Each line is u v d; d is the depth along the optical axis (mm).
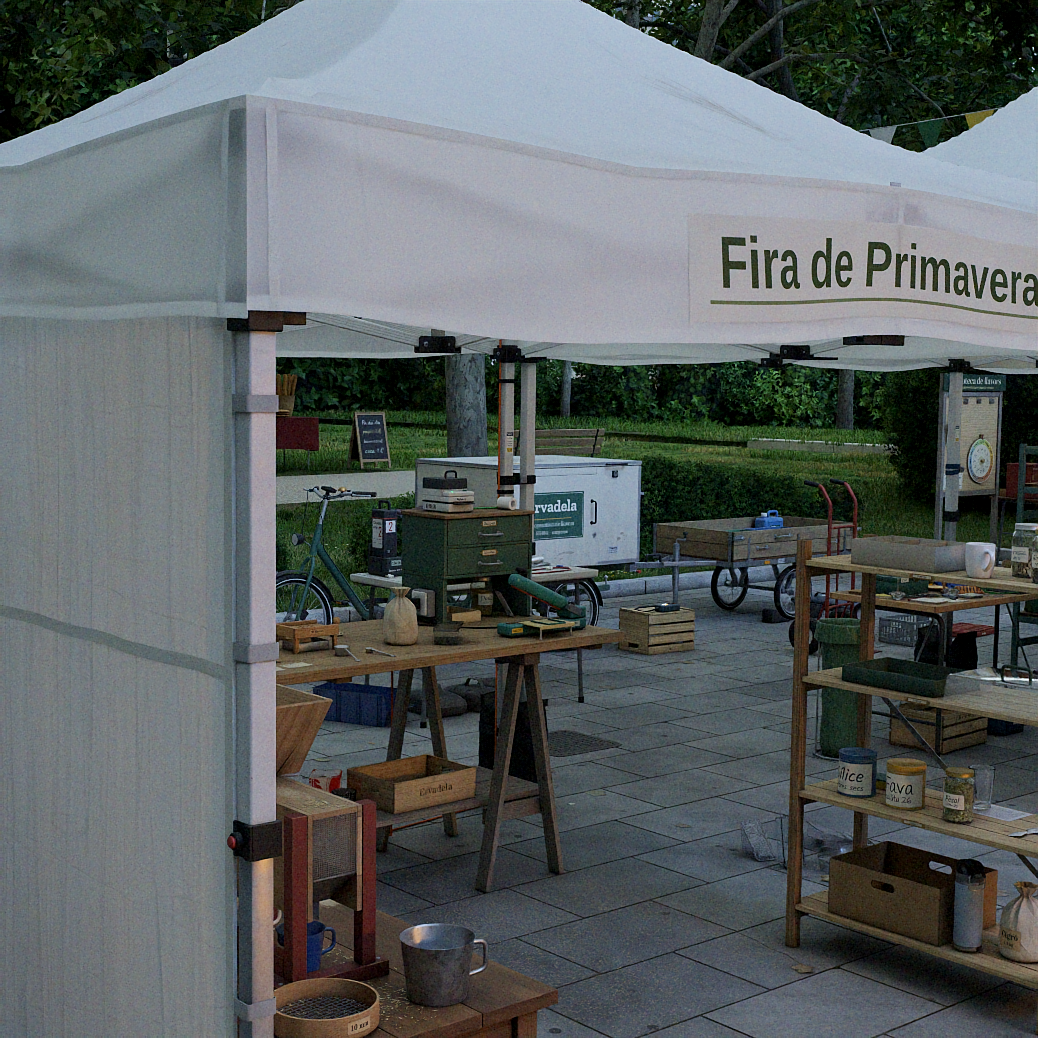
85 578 2788
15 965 3101
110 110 4185
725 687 9334
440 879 5693
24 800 3042
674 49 4315
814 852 6081
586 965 4877
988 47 15266
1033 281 3611
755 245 2998
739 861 5954
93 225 2671
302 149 2364
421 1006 2994
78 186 2717
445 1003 2994
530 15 4065
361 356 6175
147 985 2681
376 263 2470
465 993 3028
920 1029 4428
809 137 3902
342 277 2416
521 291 2654
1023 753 7760
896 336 3370
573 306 2728
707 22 14364
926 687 4672
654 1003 4587
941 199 3382
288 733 3223
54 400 2846
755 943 5087
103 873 2799
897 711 5132
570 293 2722
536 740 5678
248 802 2419
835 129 4214
